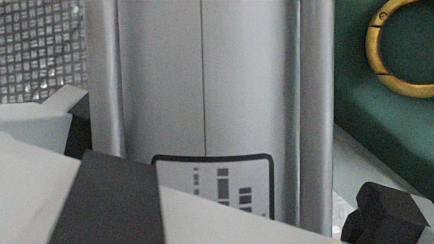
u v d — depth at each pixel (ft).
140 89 0.305
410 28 0.532
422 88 0.510
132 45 0.305
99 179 0.180
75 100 0.334
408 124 0.528
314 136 0.293
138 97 0.308
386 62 0.539
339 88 0.557
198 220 0.190
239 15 0.285
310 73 0.288
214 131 0.294
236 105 0.293
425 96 0.511
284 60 0.300
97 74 0.293
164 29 0.290
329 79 0.289
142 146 0.311
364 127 0.545
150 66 0.298
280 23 0.295
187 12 0.285
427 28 0.525
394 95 0.534
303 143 0.298
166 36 0.290
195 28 0.285
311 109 0.291
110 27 0.291
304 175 0.300
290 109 0.308
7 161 0.186
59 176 0.188
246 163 0.299
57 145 0.313
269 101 0.299
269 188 0.306
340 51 0.559
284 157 0.309
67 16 4.539
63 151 0.320
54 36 4.586
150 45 0.296
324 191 0.298
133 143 0.317
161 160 0.304
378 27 0.533
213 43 0.286
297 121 0.313
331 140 0.297
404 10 0.535
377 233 0.332
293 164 0.315
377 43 0.531
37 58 4.651
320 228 0.301
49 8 4.625
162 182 0.306
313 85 0.288
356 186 0.475
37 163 0.191
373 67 0.531
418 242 0.329
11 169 0.182
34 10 4.694
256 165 0.301
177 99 0.294
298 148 0.317
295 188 0.319
